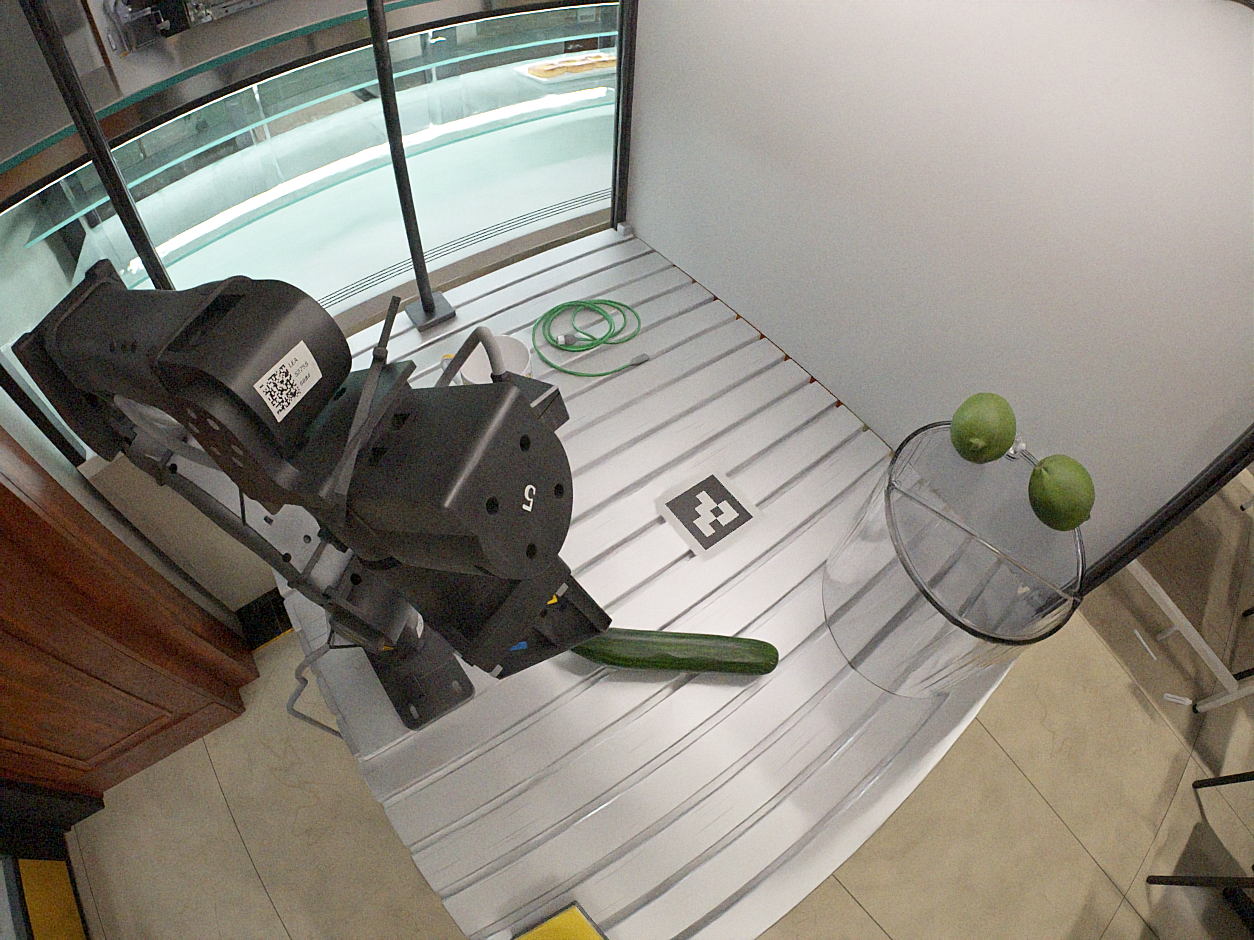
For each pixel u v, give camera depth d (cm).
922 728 48.9
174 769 109.4
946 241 48.3
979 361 51.9
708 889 40.3
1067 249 37.6
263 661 131.9
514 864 41.0
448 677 48.9
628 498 63.2
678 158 74.1
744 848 42.6
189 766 110.9
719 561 59.3
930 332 55.7
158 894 88.2
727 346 77.8
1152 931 85.3
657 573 58.7
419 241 68.7
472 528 18.7
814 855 42.0
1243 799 102.7
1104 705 129.6
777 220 66.1
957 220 46.0
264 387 17.4
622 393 71.8
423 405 22.0
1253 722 118.1
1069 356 42.2
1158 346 33.6
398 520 20.0
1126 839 103.5
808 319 70.8
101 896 83.2
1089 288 37.4
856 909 103.0
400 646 47.3
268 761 116.3
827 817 45.1
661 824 44.9
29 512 57.7
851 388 70.3
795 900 39.5
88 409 26.3
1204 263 27.0
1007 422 41.6
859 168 52.2
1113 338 37.3
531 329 78.0
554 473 22.8
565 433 67.9
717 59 58.0
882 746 47.9
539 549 22.0
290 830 106.8
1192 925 83.2
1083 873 100.1
